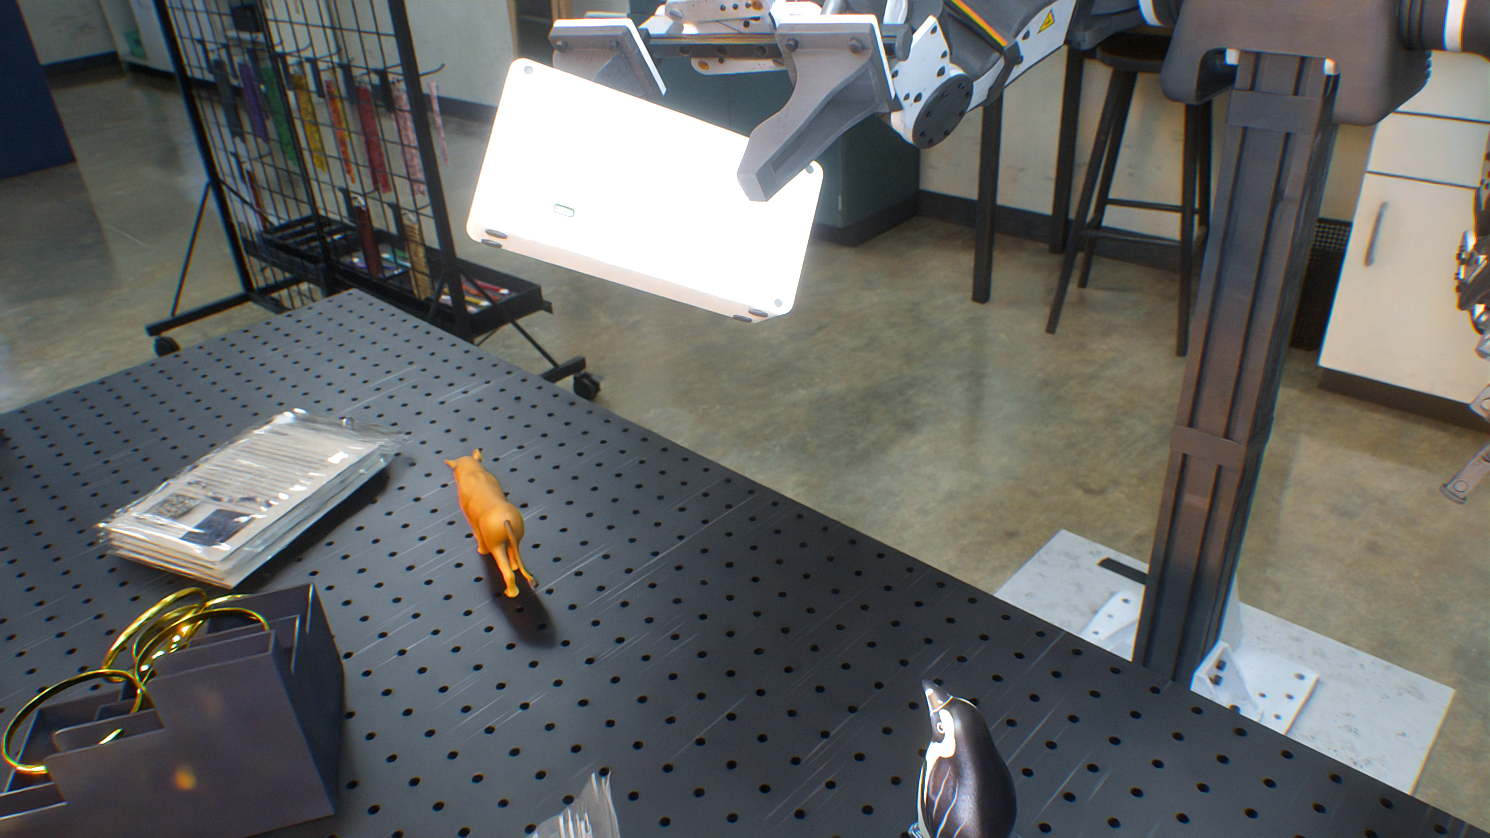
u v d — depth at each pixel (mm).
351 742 598
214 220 4173
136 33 7303
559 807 550
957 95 690
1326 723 1000
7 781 584
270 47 2404
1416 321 2215
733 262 435
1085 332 2828
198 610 606
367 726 608
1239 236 769
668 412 2573
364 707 622
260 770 524
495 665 648
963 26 727
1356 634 1759
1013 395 2548
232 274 3612
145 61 7136
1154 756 556
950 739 476
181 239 3987
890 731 587
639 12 3626
